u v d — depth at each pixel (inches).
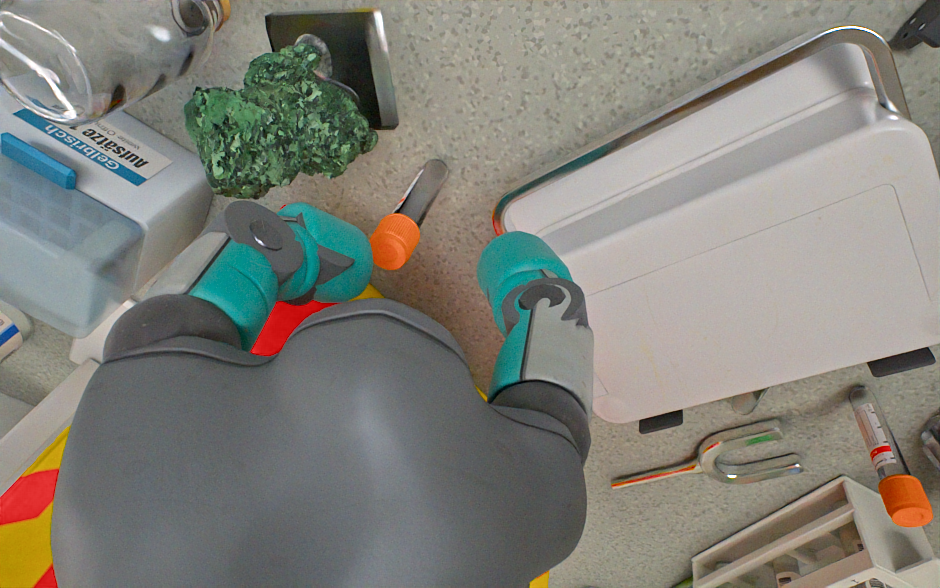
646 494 16.33
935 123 9.18
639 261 9.15
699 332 9.55
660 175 9.78
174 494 3.35
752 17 8.78
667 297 9.36
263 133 7.66
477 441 3.78
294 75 8.84
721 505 15.98
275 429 3.65
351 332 3.74
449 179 11.46
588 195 10.39
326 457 3.50
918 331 8.62
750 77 7.92
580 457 4.75
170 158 11.74
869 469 14.07
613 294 9.58
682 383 10.18
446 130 10.84
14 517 6.84
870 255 8.21
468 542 3.43
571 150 10.61
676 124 9.38
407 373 3.66
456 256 12.57
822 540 15.82
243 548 3.28
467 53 9.92
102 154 10.89
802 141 8.11
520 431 4.30
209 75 11.09
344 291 6.97
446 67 10.13
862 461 13.95
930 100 9.00
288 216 6.71
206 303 4.64
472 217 11.89
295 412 3.61
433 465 3.51
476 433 3.81
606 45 9.42
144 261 11.18
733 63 9.22
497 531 3.56
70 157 10.49
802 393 13.03
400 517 3.35
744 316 9.20
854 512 13.53
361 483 3.42
